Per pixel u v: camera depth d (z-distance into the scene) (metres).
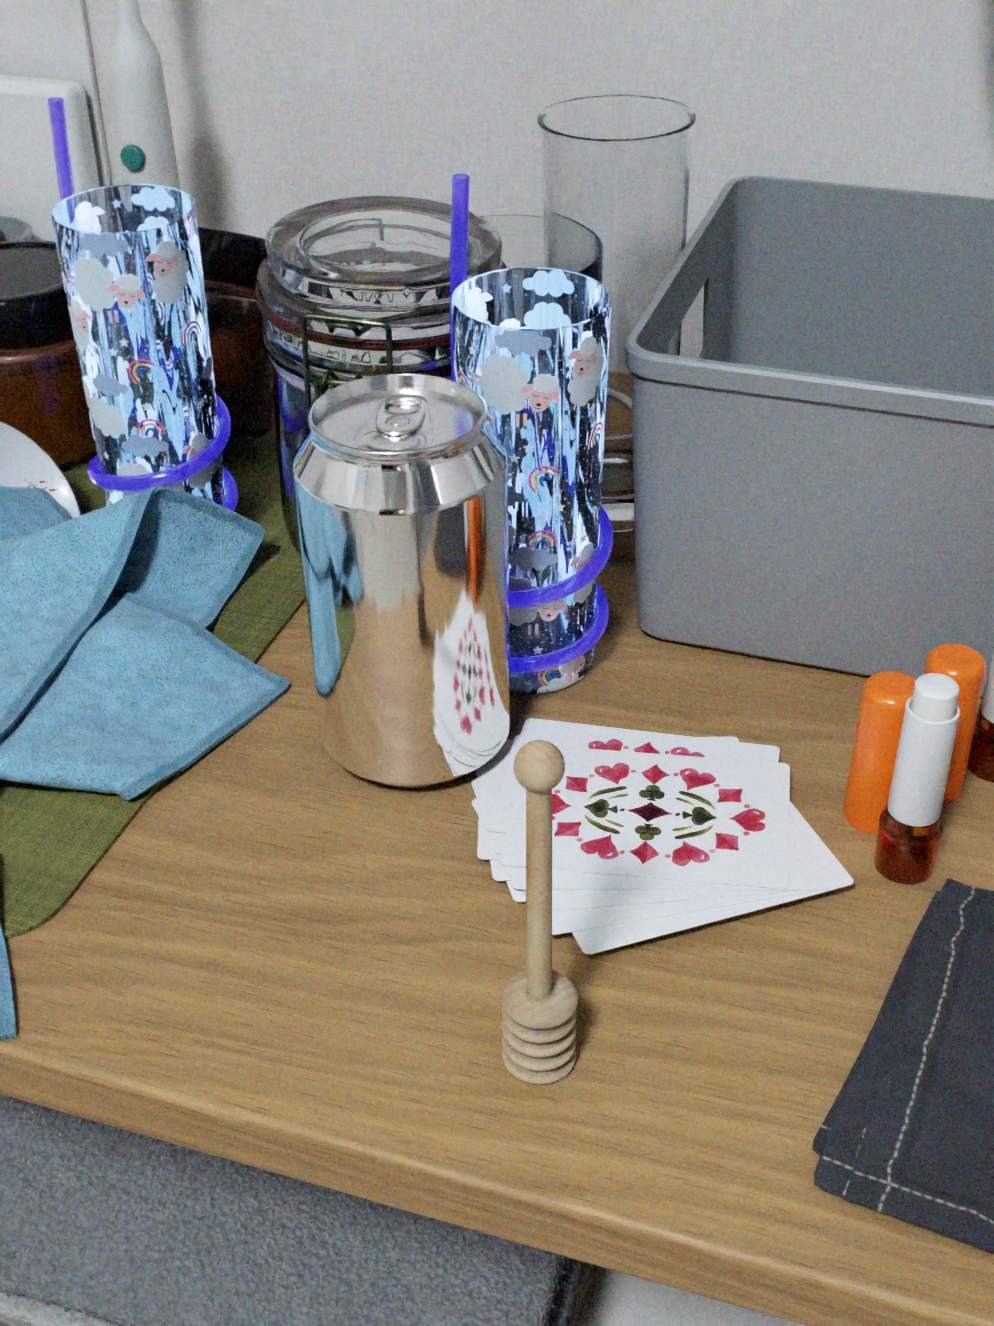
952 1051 0.433
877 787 0.500
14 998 0.457
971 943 0.466
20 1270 0.681
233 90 0.766
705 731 0.556
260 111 0.768
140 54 0.685
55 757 0.522
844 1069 0.434
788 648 0.580
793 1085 0.429
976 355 0.677
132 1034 0.446
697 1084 0.430
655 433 0.543
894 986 0.454
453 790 0.531
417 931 0.477
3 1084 0.450
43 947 0.473
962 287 0.664
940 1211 0.392
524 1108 0.424
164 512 0.614
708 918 0.473
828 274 0.679
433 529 0.466
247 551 0.631
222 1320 0.661
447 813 0.521
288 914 0.484
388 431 0.474
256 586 0.630
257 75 0.758
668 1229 0.393
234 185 0.795
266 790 0.531
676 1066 0.435
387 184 0.768
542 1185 0.404
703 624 0.586
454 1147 0.414
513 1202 0.404
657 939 0.474
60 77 0.787
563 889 0.484
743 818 0.509
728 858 0.493
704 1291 0.399
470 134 0.740
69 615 0.581
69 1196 0.696
